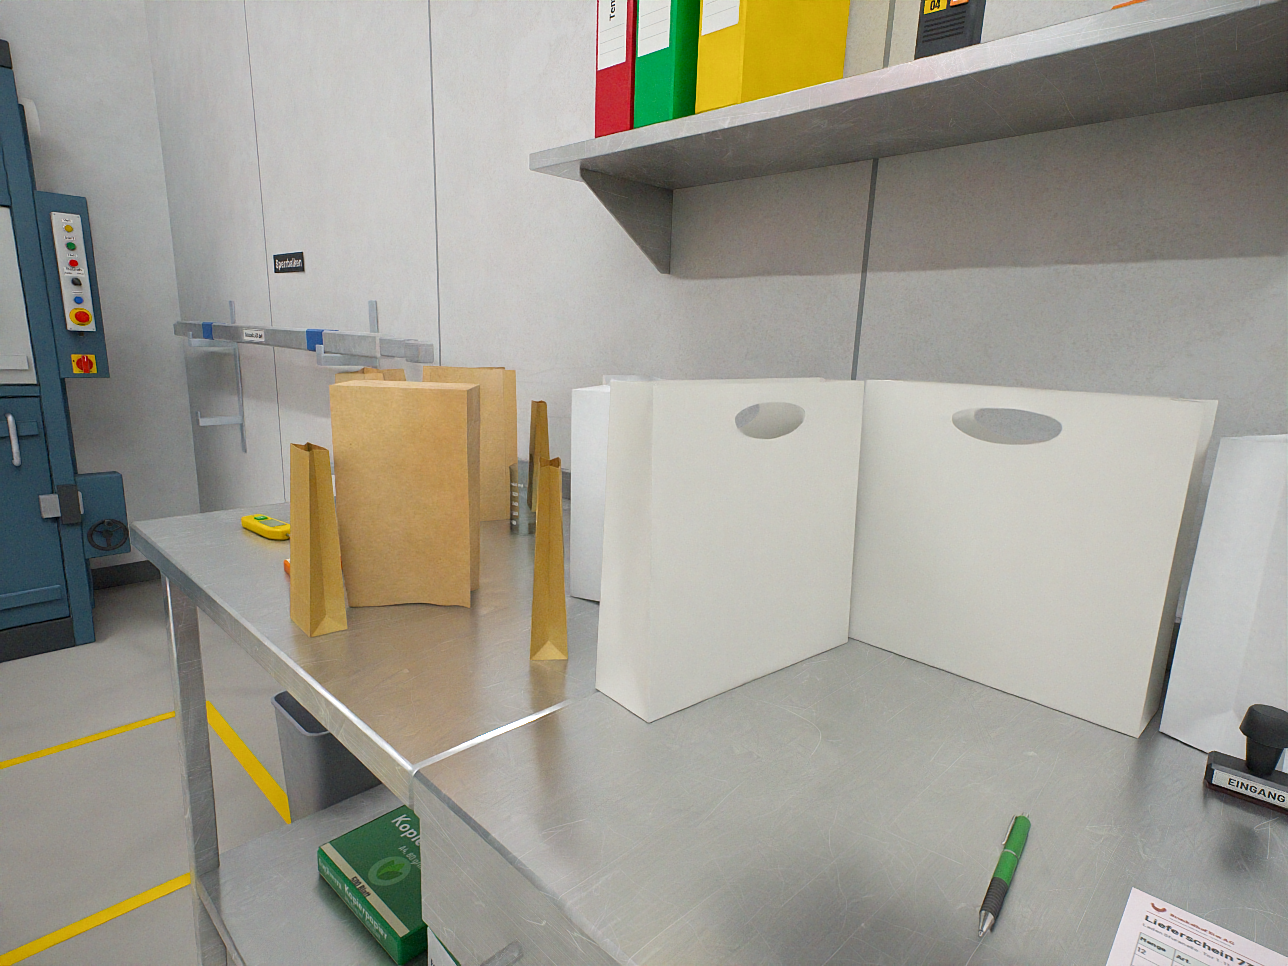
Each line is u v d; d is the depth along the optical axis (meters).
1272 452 0.591
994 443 0.779
